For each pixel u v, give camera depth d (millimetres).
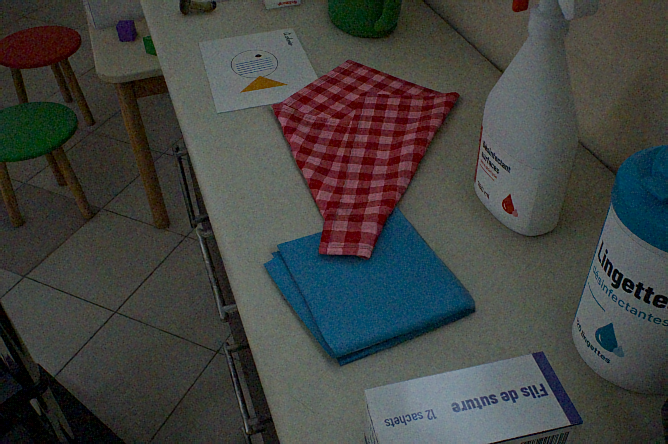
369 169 766
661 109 664
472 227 692
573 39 767
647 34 658
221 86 922
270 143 818
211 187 757
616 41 701
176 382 1494
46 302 1689
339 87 909
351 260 650
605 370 540
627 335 505
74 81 2187
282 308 618
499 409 458
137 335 1598
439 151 793
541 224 664
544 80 586
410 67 946
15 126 1786
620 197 463
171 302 1673
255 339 595
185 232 1868
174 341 1581
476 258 658
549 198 642
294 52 989
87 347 1577
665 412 491
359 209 697
